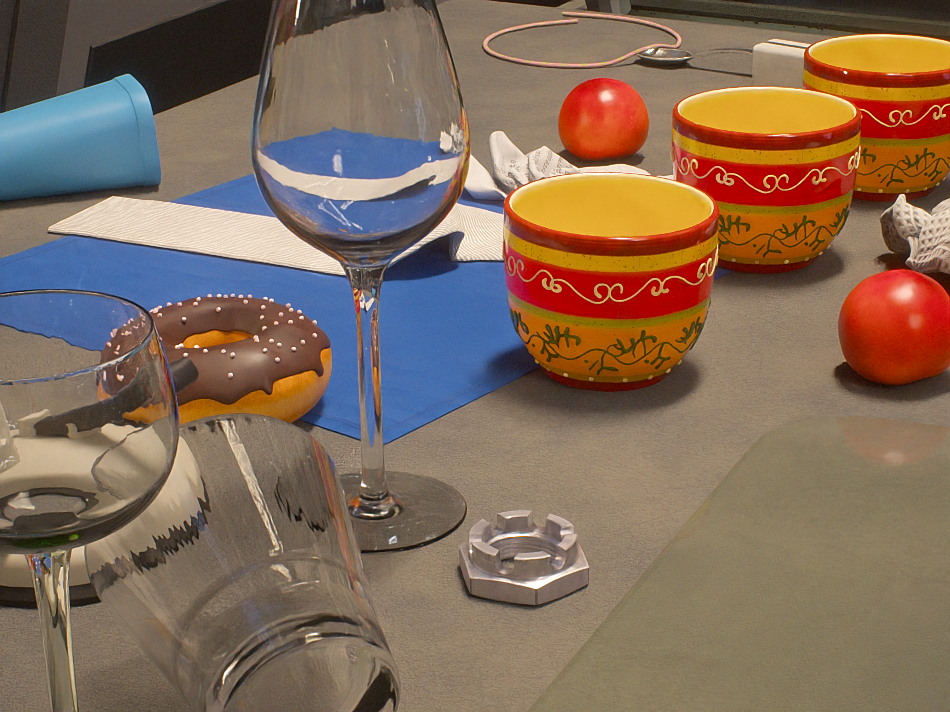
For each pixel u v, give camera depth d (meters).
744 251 1.108
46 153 1.245
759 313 1.069
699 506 0.863
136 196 1.271
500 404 0.965
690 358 1.014
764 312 1.071
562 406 0.962
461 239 1.139
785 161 1.078
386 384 0.987
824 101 1.147
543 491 0.878
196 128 1.412
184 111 1.453
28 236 1.203
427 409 0.959
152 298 1.102
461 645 0.760
